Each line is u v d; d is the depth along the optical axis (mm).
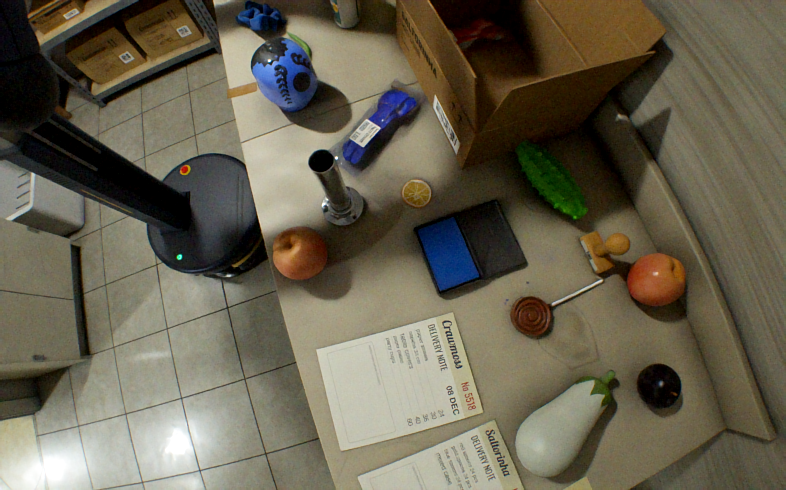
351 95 559
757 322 321
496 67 551
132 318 1408
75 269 1472
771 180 267
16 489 1215
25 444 1274
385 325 457
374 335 451
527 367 428
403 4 481
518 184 496
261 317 1371
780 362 297
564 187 438
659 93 375
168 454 1243
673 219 405
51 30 1274
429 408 422
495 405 419
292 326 465
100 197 860
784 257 273
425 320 452
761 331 317
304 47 587
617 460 385
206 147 1611
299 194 517
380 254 483
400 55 575
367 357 444
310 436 1236
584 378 392
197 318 1389
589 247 447
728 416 369
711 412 385
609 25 374
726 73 278
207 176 1267
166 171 1594
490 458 399
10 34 213
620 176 481
